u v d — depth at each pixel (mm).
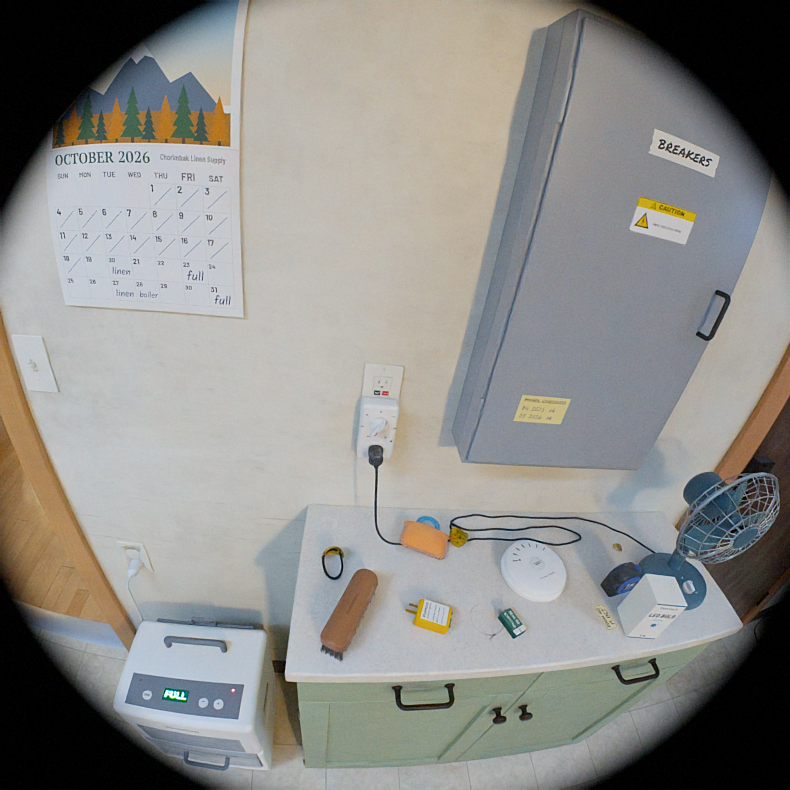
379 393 684
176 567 915
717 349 702
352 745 848
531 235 477
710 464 879
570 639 629
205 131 456
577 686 724
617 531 868
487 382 588
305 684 595
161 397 661
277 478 781
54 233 494
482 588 704
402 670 558
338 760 936
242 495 799
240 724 733
